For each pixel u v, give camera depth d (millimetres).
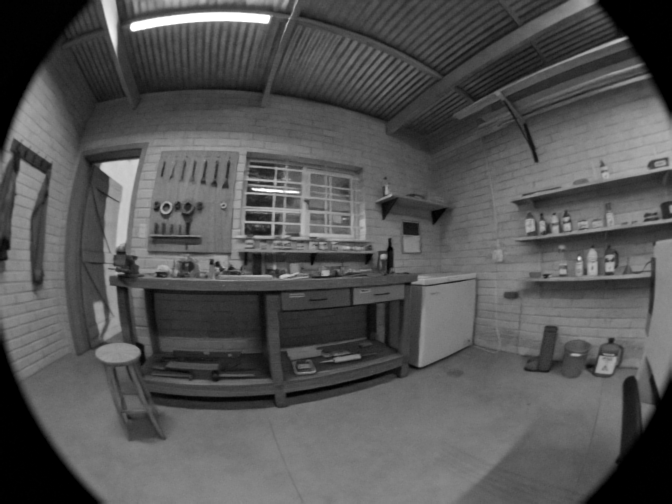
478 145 2142
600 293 898
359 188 2420
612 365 530
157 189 1442
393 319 2155
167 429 683
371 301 1563
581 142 979
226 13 779
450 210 2616
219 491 401
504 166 1867
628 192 604
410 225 2558
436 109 2249
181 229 1541
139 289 1336
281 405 1240
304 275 1453
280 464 689
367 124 2435
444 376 1585
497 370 1447
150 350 1308
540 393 882
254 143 1869
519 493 240
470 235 2343
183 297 1524
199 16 699
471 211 2324
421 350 1777
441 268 2746
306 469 675
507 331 1796
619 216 726
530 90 1086
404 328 1704
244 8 835
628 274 582
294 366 1507
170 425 731
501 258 1926
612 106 514
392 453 784
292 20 930
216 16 763
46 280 612
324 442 905
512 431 668
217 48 1180
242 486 479
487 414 920
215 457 621
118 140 1214
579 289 1116
